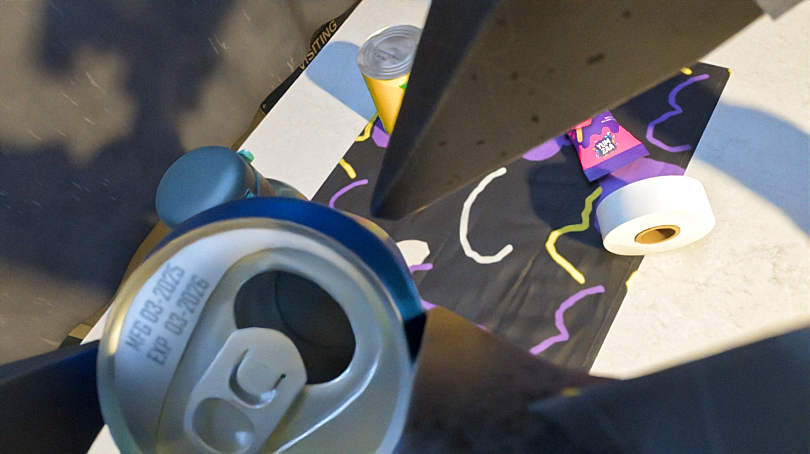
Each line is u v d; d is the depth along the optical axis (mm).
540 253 446
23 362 81
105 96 465
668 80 497
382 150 548
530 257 446
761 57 482
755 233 406
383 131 561
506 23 52
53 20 398
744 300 385
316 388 83
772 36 491
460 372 55
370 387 83
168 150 548
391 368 83
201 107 554
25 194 444
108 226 531
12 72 399
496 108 65
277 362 82
